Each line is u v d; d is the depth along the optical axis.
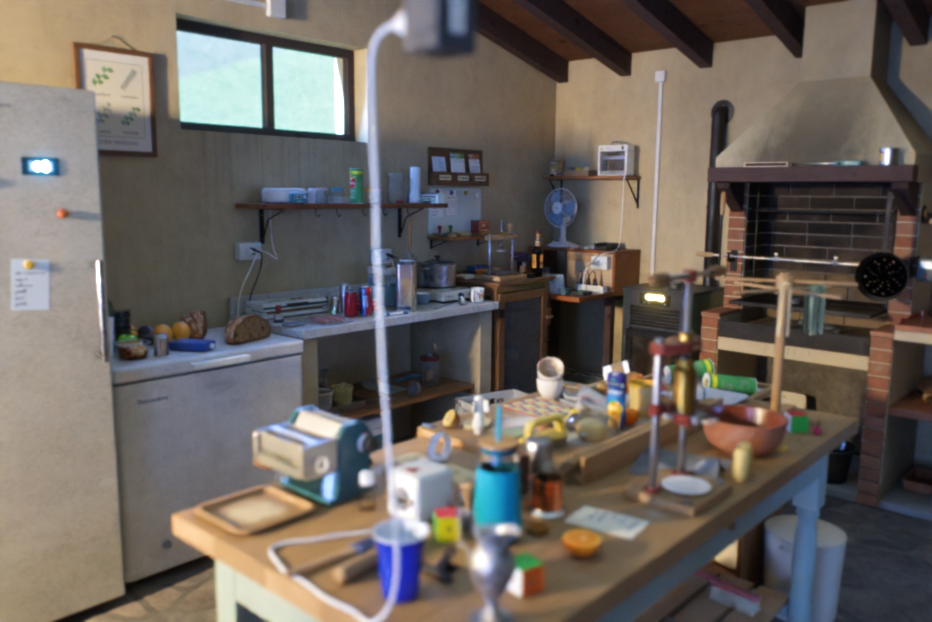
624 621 1.543
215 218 3.676
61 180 2.483
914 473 4.050
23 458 2.490
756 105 4.600
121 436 2.799
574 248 5.208
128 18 3.278
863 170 3.604
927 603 2.876
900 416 3.661
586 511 1.684
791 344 3.937
